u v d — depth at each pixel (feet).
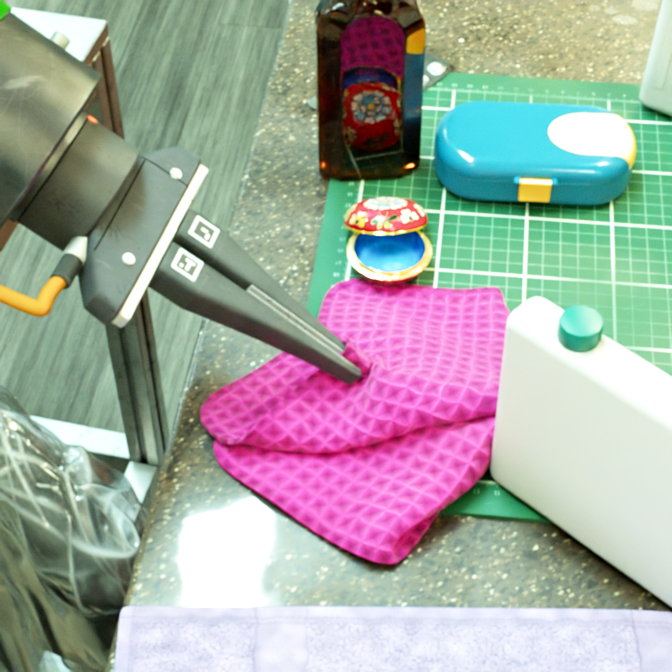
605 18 3.214
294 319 2.299
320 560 2.202
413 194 2.783
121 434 5.643
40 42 2.089
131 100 7.883
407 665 2.060
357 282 2.601
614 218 2.733
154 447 5.451
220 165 7.493
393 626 2.106
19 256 7.015
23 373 6.478
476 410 2.259
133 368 5.125
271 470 2.302
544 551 2.213
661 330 2.527
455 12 3.232
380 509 2.211
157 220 2.206
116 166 2.131
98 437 5.632
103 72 4.244
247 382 2.442
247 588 2.167
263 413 2.382
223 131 7.691
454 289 2.587
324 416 2.322
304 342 2.281
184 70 8.074
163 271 2.183
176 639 2.091
